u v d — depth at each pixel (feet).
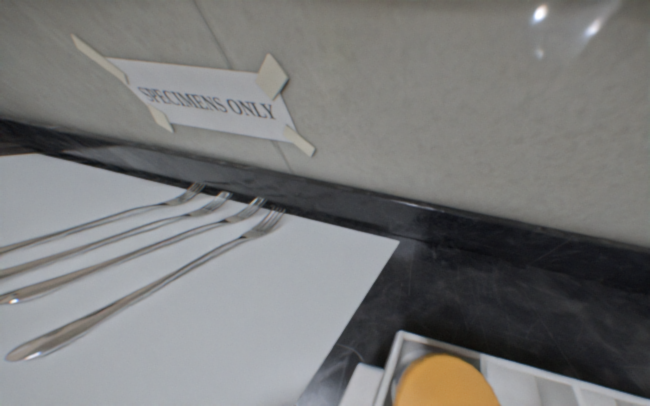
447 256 0.641
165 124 0.599
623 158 0.337
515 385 0.343
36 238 0.496
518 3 0.229
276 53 0.347
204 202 0.751
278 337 0.373
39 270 0.436
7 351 0.311
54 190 0.708
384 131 0.419
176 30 0.361
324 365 0.345
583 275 0.599
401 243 0.673
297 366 0.337
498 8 0.236
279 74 0.372
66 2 0.373
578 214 0.464
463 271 0.589
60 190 0.712
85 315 0.360
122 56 0.441
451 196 0.530
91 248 0.498
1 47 0.521
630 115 0.286
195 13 0.329
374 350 0.375
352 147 0.480
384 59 0.311
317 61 0.340
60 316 0.362
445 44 0.276
